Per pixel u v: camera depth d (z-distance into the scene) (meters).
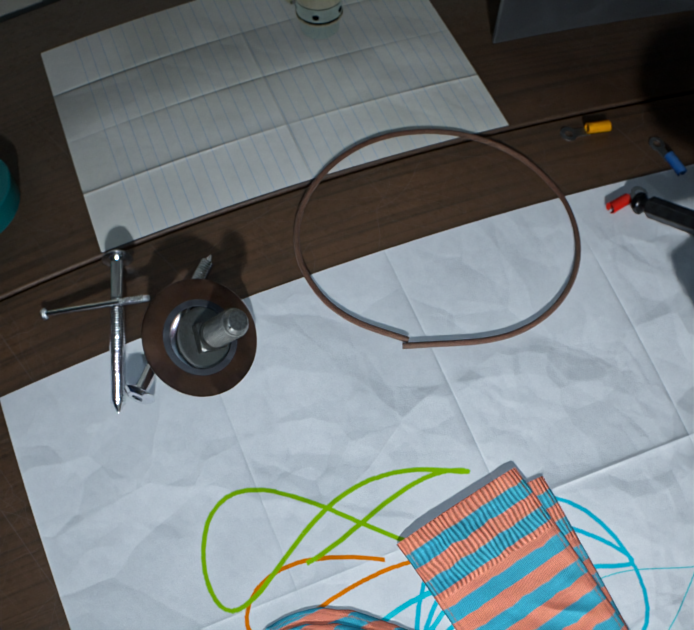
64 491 0.356
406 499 0.359
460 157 0.390
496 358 0.371
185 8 0.404
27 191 0.381
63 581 0.349
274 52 0.399
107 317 0.370
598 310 0.377
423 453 0.363
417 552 0.352
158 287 0.373
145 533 0.354
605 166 0.392
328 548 0.355
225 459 0.360
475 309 0.375
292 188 0.385
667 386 0.372
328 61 0.398
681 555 0.359
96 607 0.348
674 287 0.381
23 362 0.366
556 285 0.379
